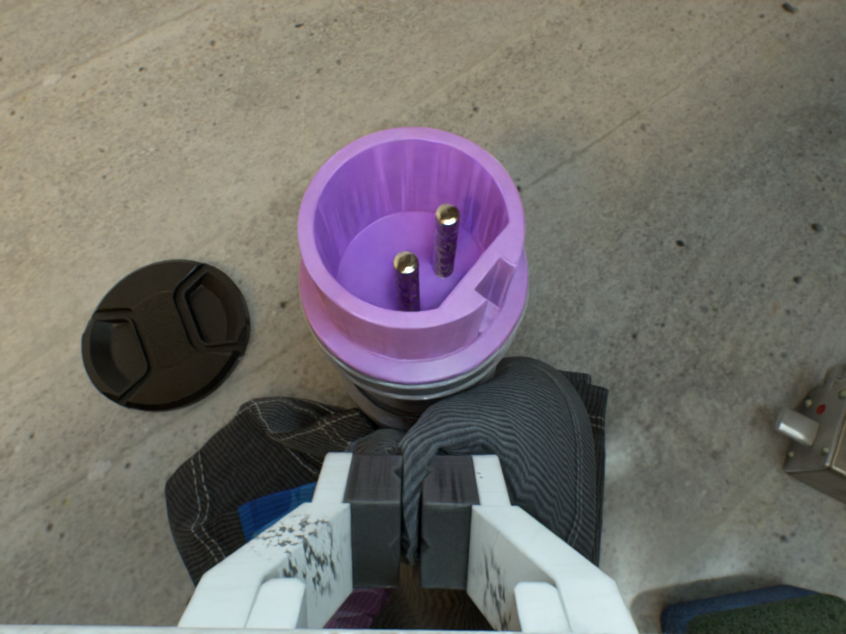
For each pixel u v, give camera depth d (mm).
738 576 234
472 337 119
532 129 310
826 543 238
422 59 328
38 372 265
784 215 291
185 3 344
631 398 259
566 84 321
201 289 275
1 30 338
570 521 155
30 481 248
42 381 263
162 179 301
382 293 133
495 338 123
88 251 286
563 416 171
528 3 342
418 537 95
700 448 251
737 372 262
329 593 84
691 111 314
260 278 281
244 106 317
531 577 74
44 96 320
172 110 316
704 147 305
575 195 296
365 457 98
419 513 94
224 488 243
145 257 285
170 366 256
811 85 319
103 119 315
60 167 304
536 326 271
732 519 241
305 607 68
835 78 321
